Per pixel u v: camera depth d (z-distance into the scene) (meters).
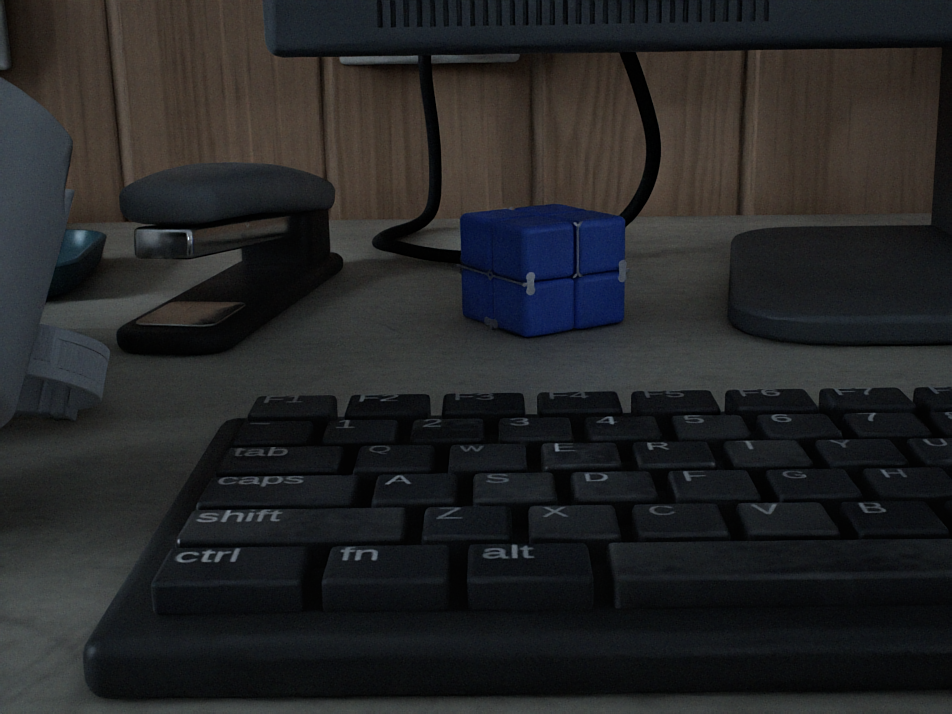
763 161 0.690
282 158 0.697
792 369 0.410
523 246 0.441
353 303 0.509
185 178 0.440
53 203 0.288
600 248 0.456
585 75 0.680
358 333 0.463
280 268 0.537
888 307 0.442
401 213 0.703
